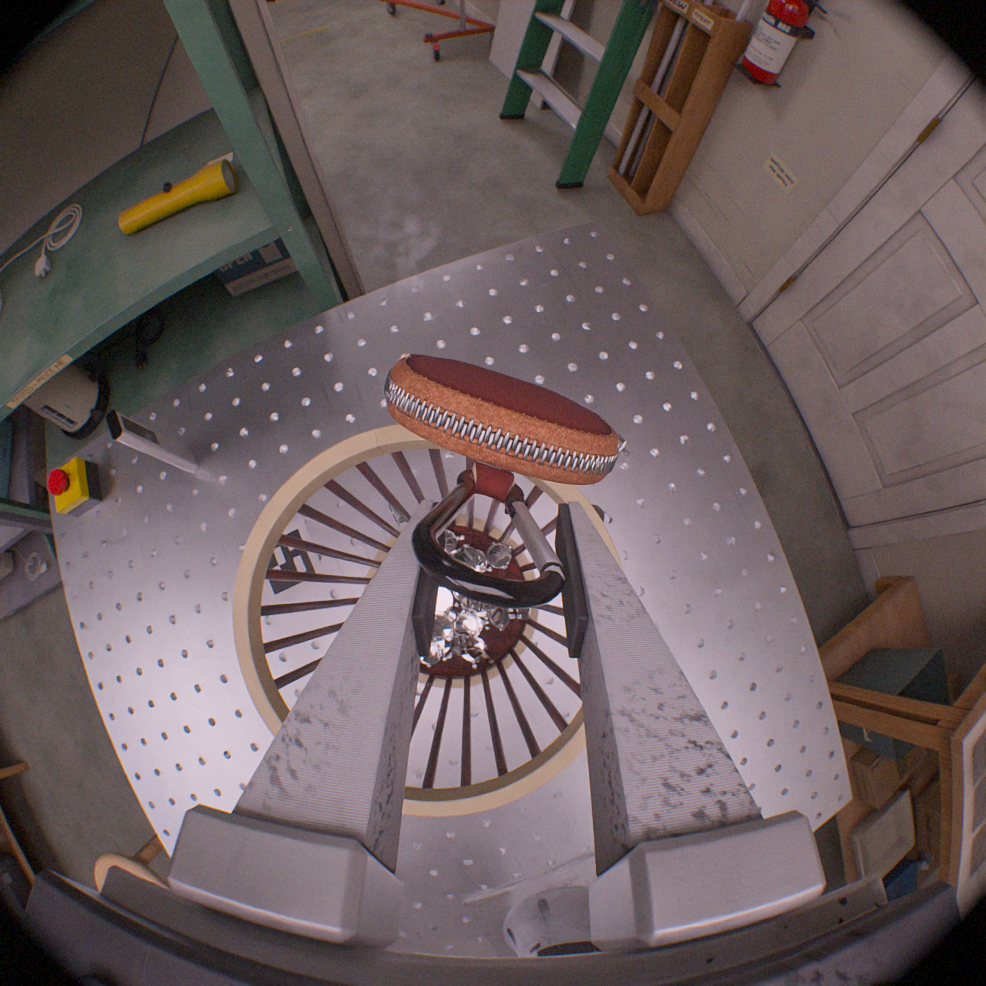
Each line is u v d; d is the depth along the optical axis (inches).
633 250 60.85
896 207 27.56
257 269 33.83
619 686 2.27
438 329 24.73
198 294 35.89
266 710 9.97
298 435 23.47
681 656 21.72
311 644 21.55
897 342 35.79
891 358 37.23
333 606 16.45
